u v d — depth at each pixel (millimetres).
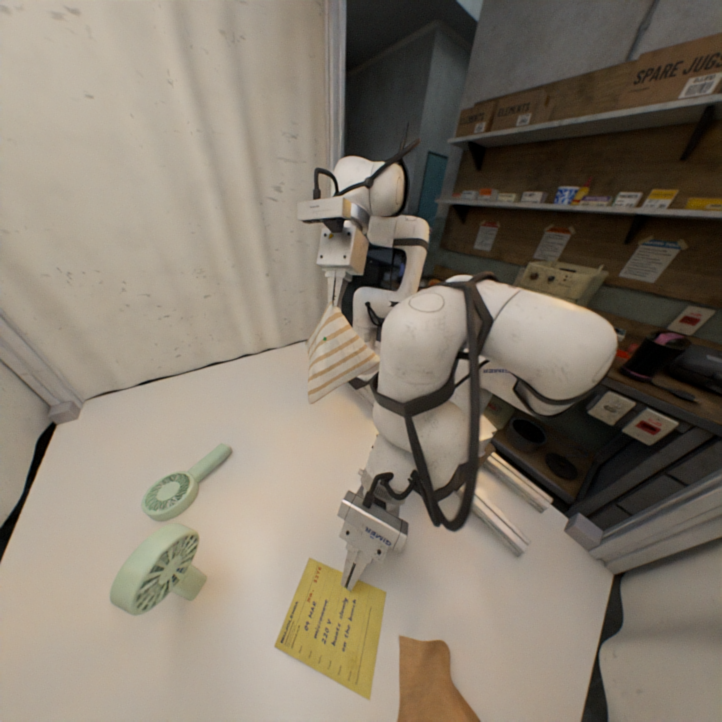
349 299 3753
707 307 941
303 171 677
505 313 207
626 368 802
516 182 1309
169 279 616
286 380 756
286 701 272
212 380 728
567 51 1038
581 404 1382
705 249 897
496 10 1184
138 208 521
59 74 392
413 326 191
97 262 522
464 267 1719
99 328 578
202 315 707
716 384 743
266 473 496
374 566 381
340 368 460
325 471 510
